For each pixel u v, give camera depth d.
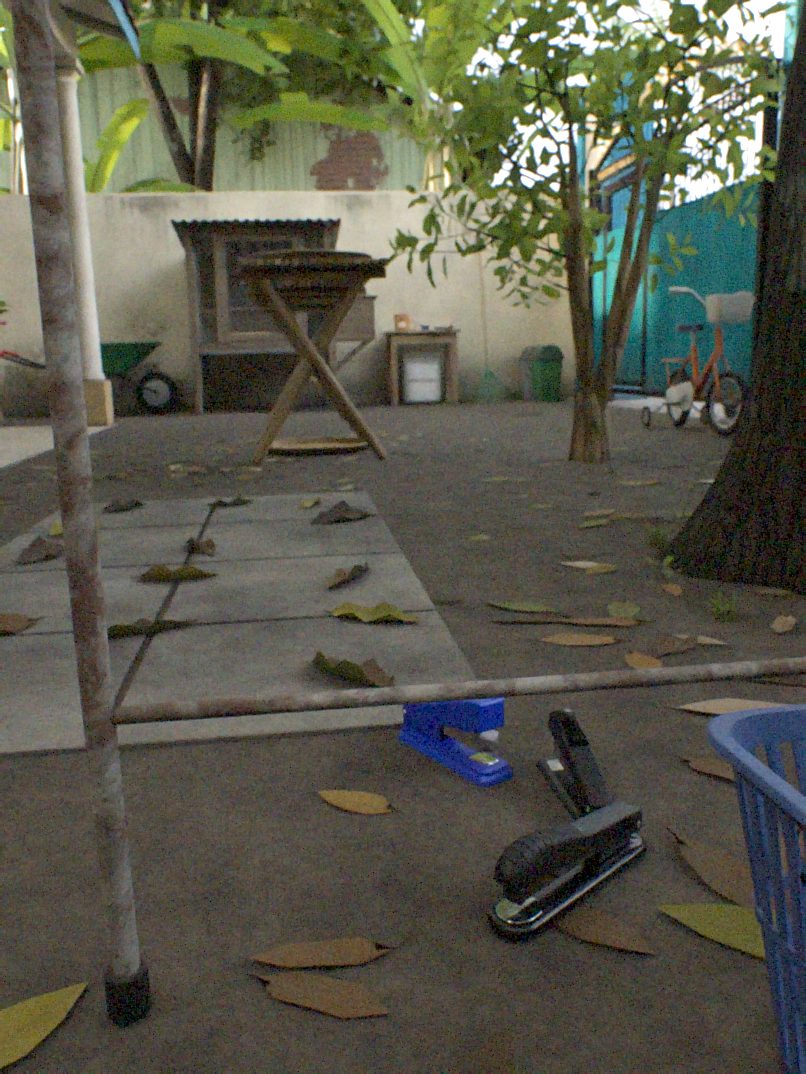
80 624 0.514
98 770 0.532
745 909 0.656
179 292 7.651
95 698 0.523
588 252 3.822
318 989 0.593
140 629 1.350
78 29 10.208
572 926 0.650
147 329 7.677
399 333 7.494
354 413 3.606
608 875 0.701
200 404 7.022
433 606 1.475
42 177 0.465
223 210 7.567
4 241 7.397
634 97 3.068
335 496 2.679
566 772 0.853
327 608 1.479
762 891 0.479
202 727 1.010
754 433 1.597
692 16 3.056
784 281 1.533
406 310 7.922
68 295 0.482
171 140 10.125
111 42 8.283
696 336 5.597
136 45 5.968
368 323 7.162
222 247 6.819
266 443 3.623
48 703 1.093
